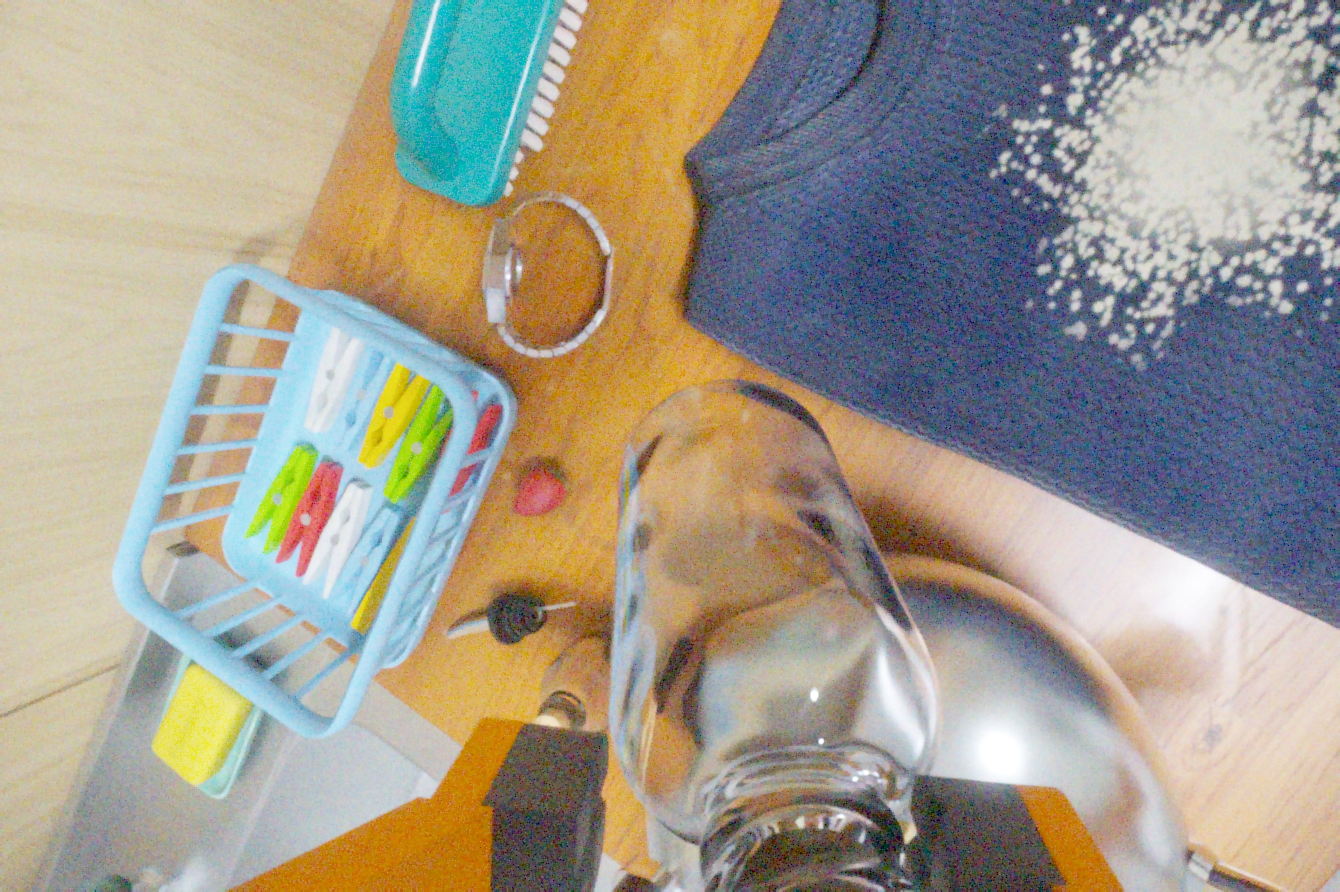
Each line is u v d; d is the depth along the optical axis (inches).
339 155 17.78
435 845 2.73
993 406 12.64
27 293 13.47
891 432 14.86
